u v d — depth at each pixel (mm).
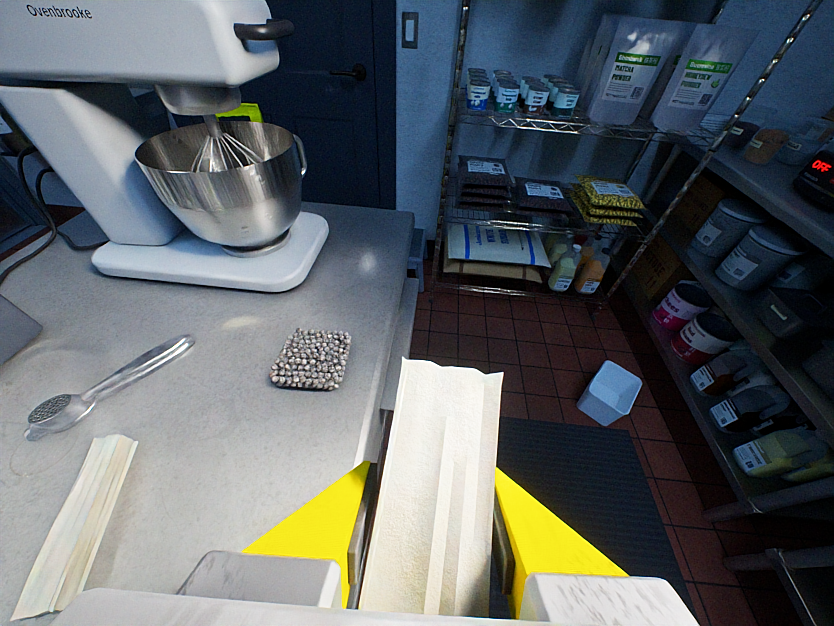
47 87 369
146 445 348
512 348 1596
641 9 1151
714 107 1350
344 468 343
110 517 300
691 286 1403
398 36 1282
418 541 66
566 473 1185
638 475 1192
